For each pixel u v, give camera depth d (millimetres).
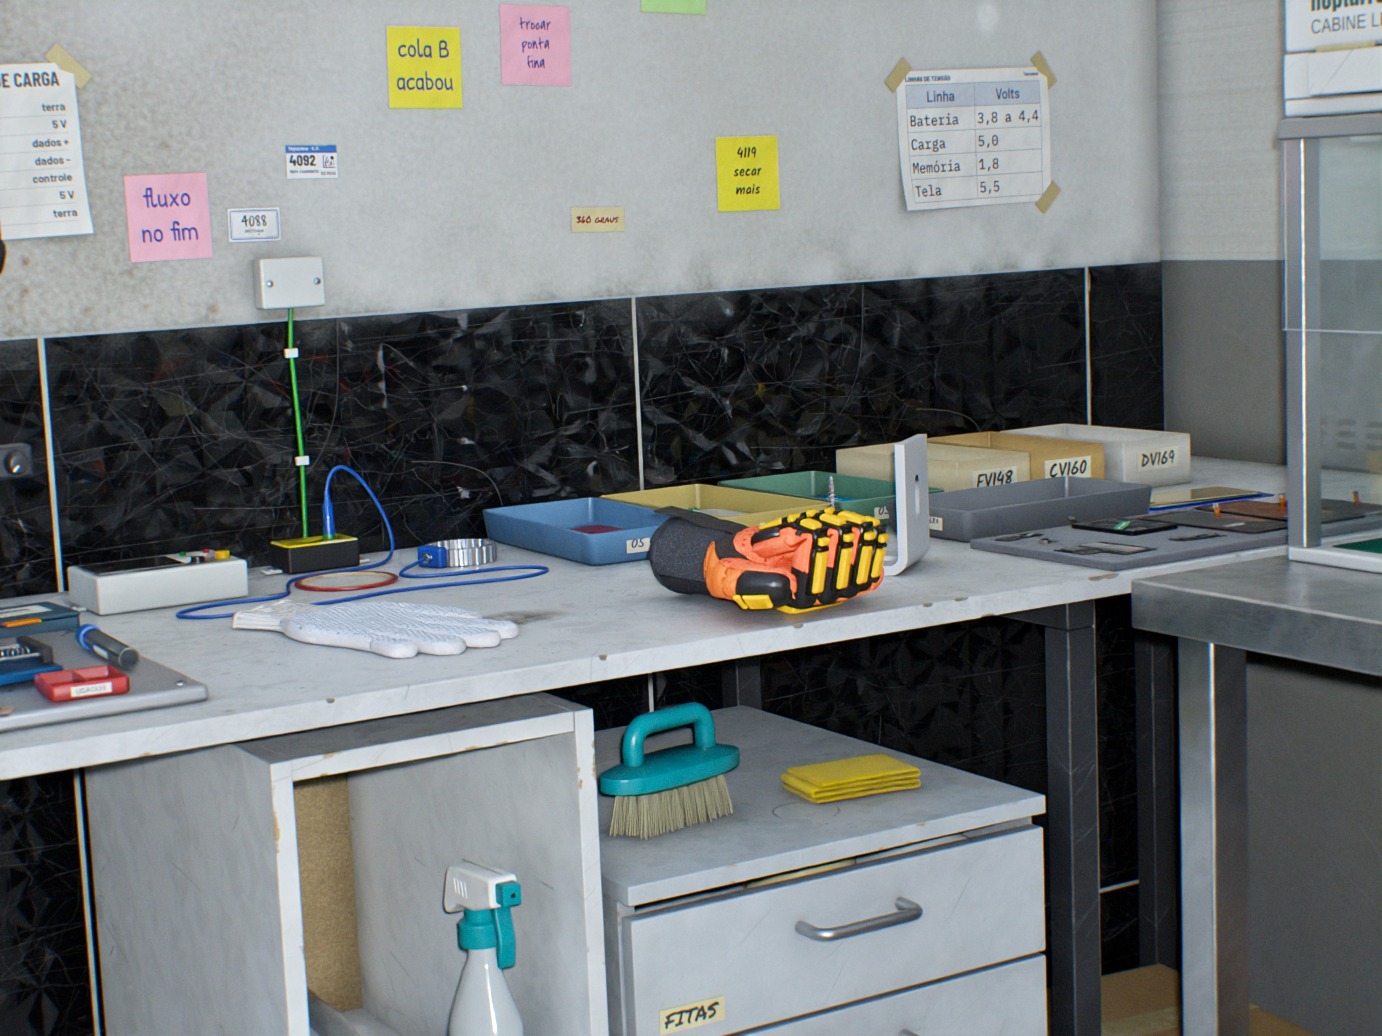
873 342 2454
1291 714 2565
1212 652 1800
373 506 2166
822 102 2398
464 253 2198
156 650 1716
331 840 2047
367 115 2133
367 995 2065
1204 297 2611
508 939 1695
